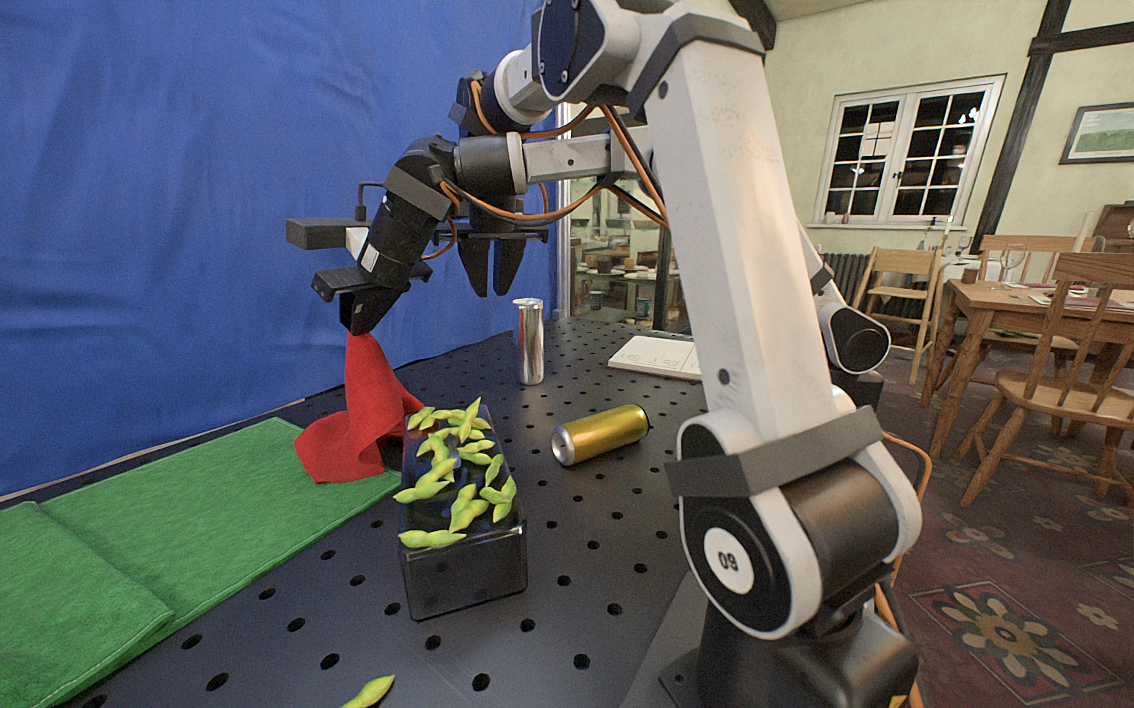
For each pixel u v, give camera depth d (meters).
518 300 0.774
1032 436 2.107
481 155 0.389
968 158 3.619
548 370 0.861
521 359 0.766
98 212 0.491
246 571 0.371
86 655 0.292
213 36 0.546
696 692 0.237
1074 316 1.524
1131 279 1.187
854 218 4.188
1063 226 3.351
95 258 0.497
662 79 0.197
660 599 0.351
